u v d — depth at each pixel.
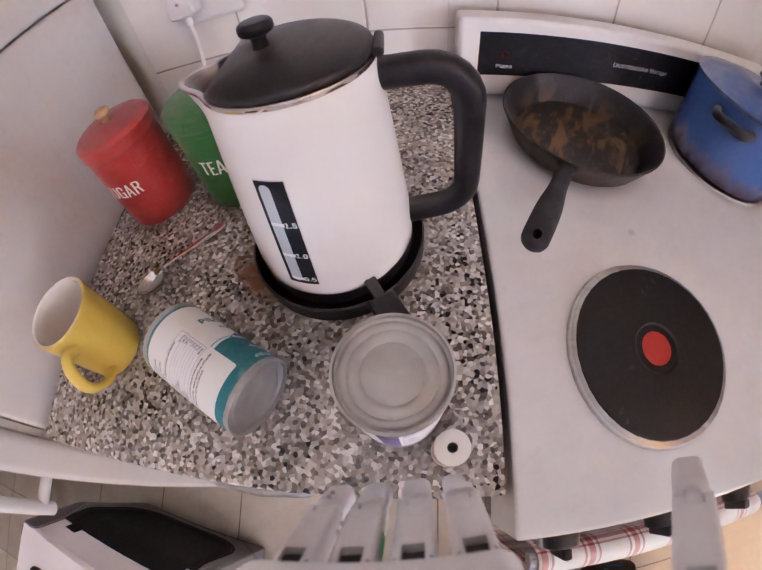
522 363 0.298
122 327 0.321
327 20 0.207
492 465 0.261
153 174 0.381
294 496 0.358
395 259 0.320
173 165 0.408
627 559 0.796
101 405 0.315
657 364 0.271
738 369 0.256
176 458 0.284
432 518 0.115
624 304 0.303
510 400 0.284
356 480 0.266
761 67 0.340
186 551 0.728
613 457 0.245
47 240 0.344
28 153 0.301
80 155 0.320
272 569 0.079
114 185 0.364
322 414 0.297
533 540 0.345
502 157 0.425
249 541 0.970
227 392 0.239
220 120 0.187
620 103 0.416
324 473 0.271
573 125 0.433
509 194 0.393
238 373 0.246
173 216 0.440
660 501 0.218
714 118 0.299
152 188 0.391
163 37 0.454
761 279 0.298
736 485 0.204
